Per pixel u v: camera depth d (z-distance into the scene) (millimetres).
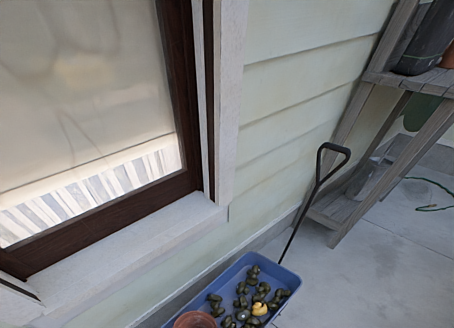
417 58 688
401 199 1752
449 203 1724
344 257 1395
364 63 772
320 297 1223
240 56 417
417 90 713
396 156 2136
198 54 407
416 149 825
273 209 1135
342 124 932
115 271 570
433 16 622
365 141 1459
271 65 501
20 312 464
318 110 773
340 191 1429
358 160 1634
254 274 897
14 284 456
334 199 1388
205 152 577
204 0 349
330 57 625
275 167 833
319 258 1389
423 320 1144
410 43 683
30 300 462
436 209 1655
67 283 534
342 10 533
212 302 872
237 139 587
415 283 1280
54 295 518
